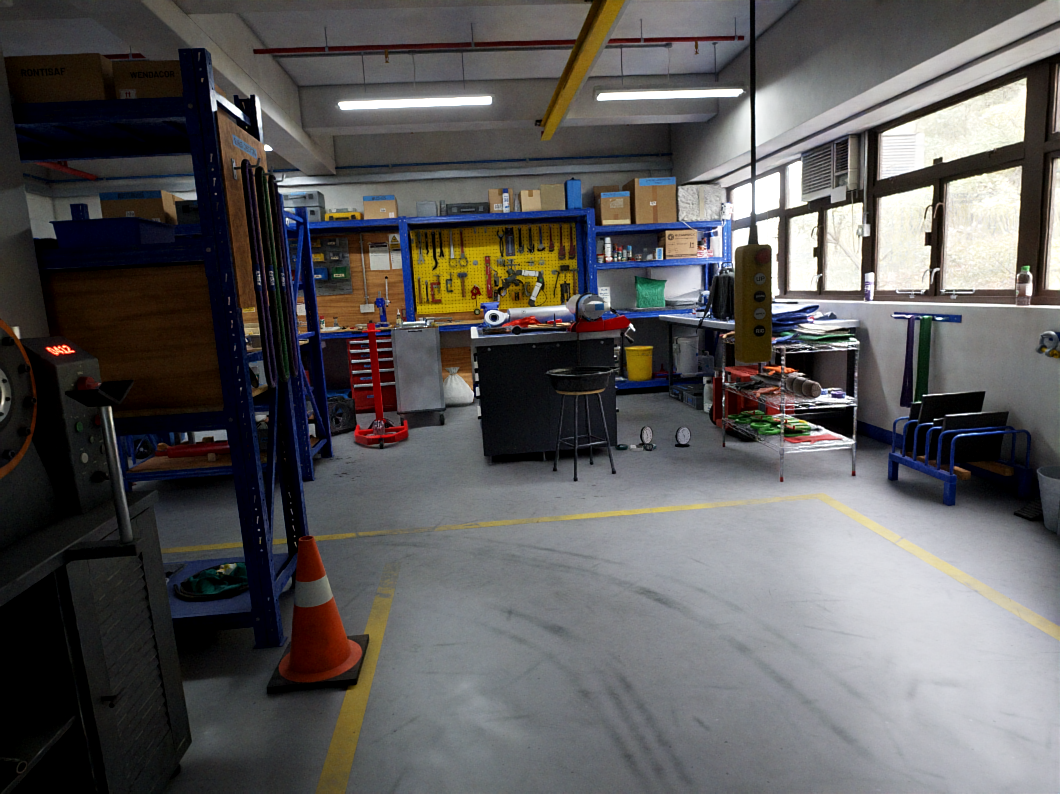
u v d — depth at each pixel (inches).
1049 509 115.44
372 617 99.27
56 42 174.02
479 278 290.53
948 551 110.56
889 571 104.56
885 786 60.85
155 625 63.53
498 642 90.26
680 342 290.25
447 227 289.68
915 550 111.71
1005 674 76.37
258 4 129.50
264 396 106.11
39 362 56.07
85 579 52.91
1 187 74.95
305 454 176.12
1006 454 139.92
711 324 217.41
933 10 127.09
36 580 46.73
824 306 208.65
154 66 82.50
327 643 83.73
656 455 183.22
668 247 275.54
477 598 103.64
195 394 87.92
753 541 119.75
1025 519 122.25
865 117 170.86
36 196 263.46
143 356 86.54
